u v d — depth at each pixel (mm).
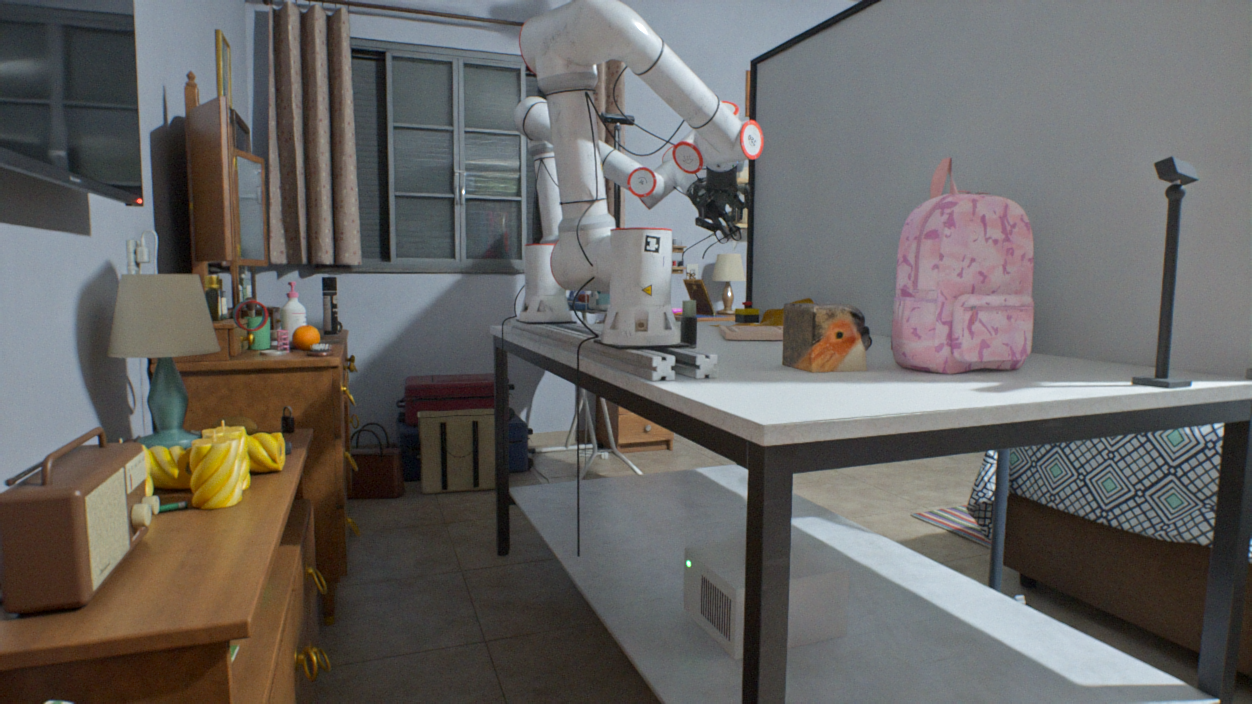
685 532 2079
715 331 2239
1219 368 1270
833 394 1034
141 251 1639
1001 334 1253
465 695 1650
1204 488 1672
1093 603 1972
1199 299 1298
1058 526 2071
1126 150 1414
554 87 1320
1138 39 1382
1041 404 980
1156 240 1366
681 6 4194
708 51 4281
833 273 2309
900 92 1999
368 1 3606
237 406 1825
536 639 1912
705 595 1489
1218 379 1205
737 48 4346
